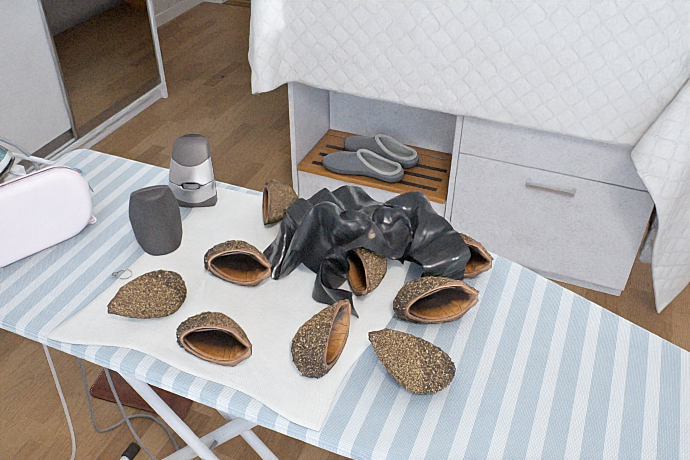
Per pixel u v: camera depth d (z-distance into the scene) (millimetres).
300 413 659
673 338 1953
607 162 1798
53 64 2545
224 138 2904
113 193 971
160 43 3781
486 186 1993
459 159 1977
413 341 665
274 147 2842
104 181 996
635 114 1649
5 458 1630
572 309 777
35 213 827
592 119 1699
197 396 684
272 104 3165
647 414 658
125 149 2830
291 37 1917
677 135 1512
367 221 789
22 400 1772
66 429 1699
